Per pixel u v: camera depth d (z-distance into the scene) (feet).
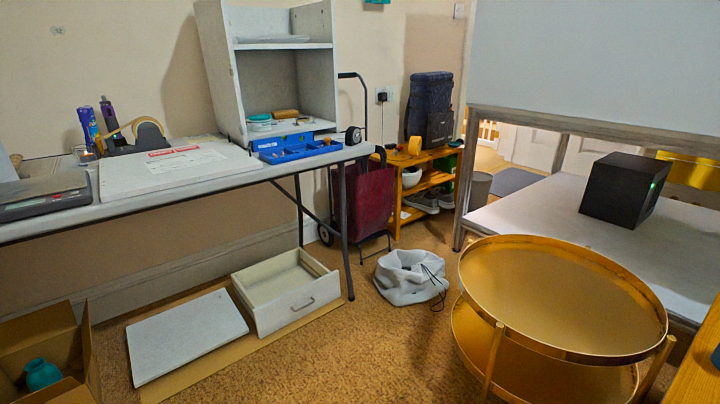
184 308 4.675
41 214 2.399
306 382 3.752
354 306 4.837
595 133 3.796
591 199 5.525
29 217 2.359
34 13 3.344
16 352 3.607
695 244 4.802
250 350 4.134
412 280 4.749
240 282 5.065
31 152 3.676
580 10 3.533
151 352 4.004
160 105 4.257
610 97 3.526
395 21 5.987
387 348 4.157
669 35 3.046
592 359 2.526
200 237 5.159
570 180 7.107
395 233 6.384
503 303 3.182
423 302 4.890
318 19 4.105
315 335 4.362
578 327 2.900
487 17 4.355
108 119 3.755
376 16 5.717
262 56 4.601
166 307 4.846
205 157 3.416
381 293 4.990
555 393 3.107
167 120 4.360
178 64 4.224
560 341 2.767
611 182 5.228
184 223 4.940
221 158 3.375
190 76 4.349
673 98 3.137
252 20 4.373
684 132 3.154
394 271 4.832
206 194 3.114
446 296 4.999
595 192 5.448
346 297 5.013
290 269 5.566
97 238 4.332
